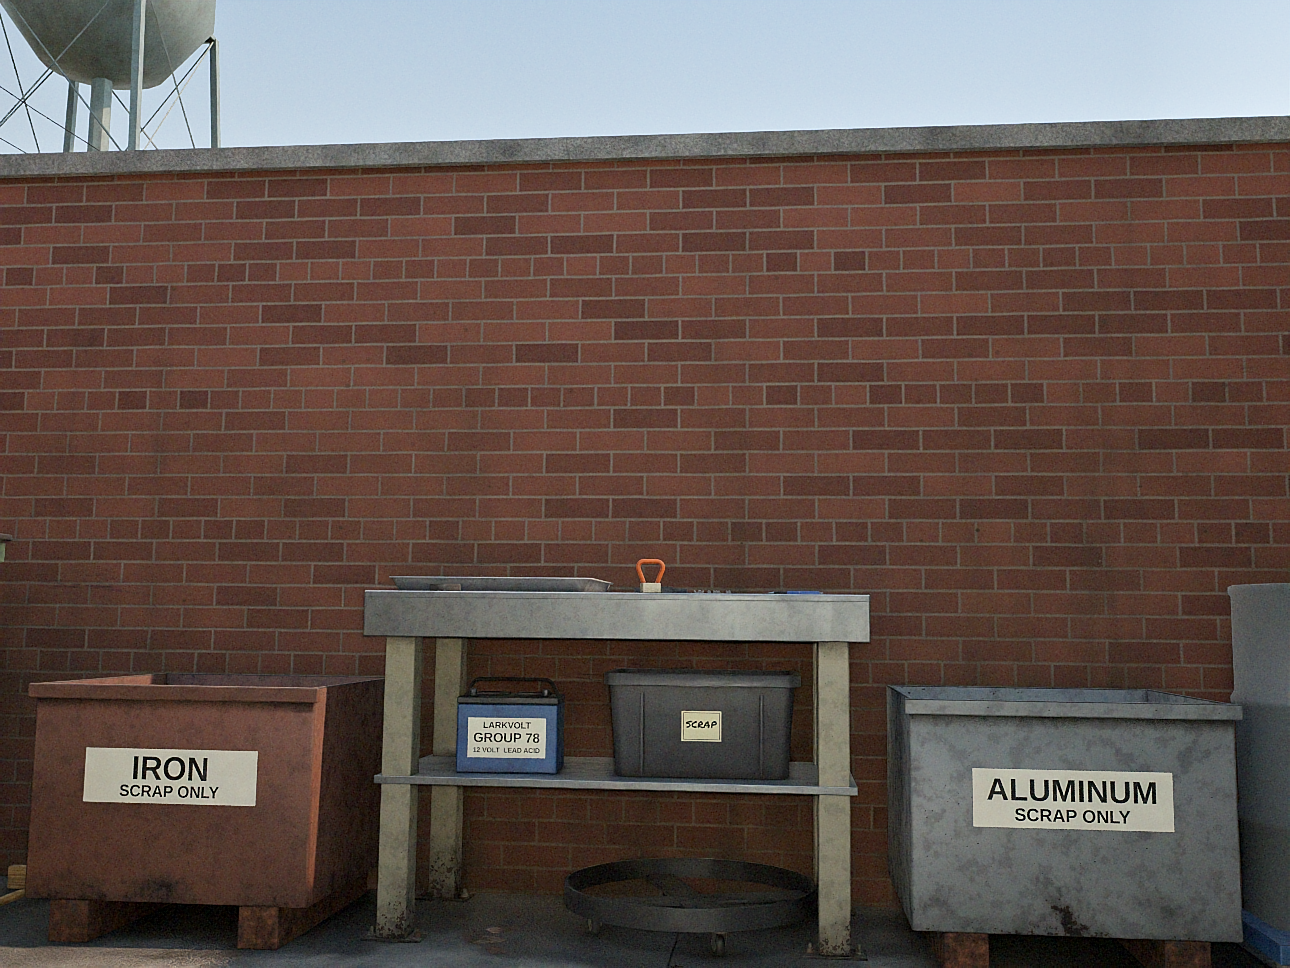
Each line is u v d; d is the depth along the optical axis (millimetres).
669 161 3865
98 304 4011
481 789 3701
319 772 3085
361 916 3357
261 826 3039
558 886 3644
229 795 3055
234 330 3952
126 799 3081
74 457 3959
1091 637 3568
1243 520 3561
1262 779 3073
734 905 3541
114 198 4049
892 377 3715
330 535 3840
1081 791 2848
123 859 3065
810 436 3720
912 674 3608
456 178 3933
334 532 3840
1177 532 3577
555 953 3005
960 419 3679
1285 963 2660
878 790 3581
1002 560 3619
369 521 3833
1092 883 2823
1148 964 2913
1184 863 2807
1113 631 3563
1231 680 3514
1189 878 2802
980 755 2881
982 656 3594
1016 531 3624
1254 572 3542
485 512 3797
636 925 2961
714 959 2968
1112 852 2826
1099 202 3710
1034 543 3615
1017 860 2845
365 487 3846
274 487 3877
